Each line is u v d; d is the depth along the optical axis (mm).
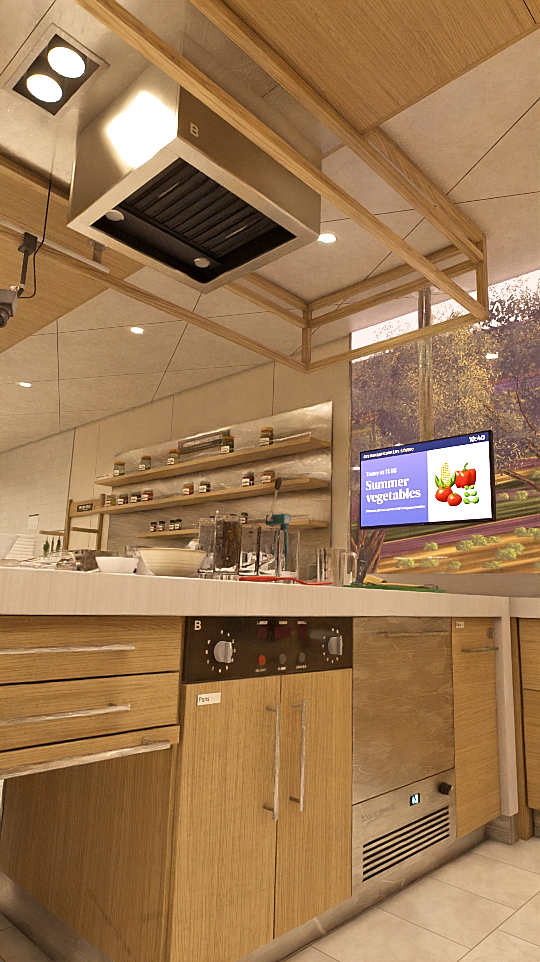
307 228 2053
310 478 3711
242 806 1378
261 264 2278
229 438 4415
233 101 1620
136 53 1804
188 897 1246
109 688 1170
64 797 1539
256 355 4303
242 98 1881
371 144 2279
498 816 2311
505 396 3096
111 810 1395
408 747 1891
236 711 1397
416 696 1958
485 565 3020
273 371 4386
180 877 1238
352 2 1628
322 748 1599
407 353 3561
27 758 1043
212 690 1353
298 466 4040
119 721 1178
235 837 1353
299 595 1557
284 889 1443
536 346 3027
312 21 1685
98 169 1972
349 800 1655
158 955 1210
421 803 1908
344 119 2024
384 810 1763
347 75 1854
